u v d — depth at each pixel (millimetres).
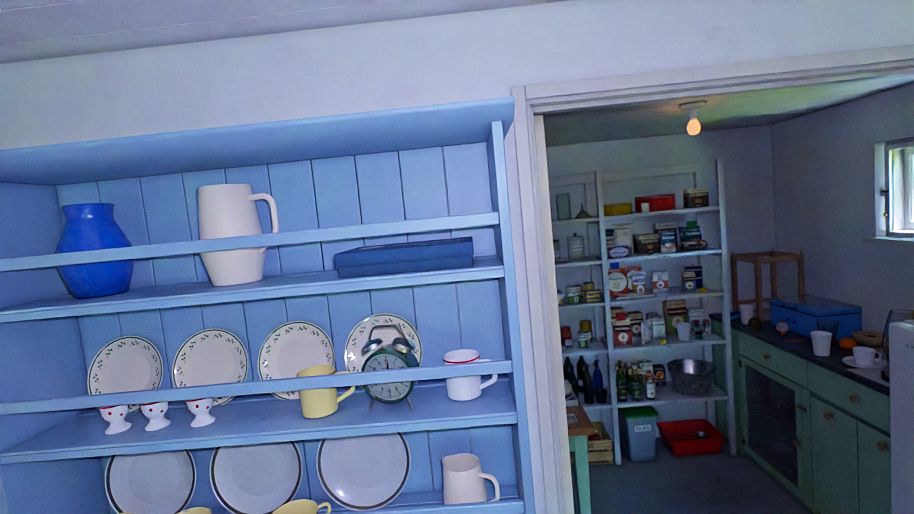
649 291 3195
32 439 879
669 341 3064
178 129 984
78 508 975
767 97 2181
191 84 975
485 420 799
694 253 2940
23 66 981
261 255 896
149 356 1007
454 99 964
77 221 867
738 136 3179
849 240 2604
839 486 2204
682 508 2591
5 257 872
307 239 782
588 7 941
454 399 868
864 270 2522
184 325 1010
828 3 928
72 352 996
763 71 931
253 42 964
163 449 820
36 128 992
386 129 748
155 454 1028
